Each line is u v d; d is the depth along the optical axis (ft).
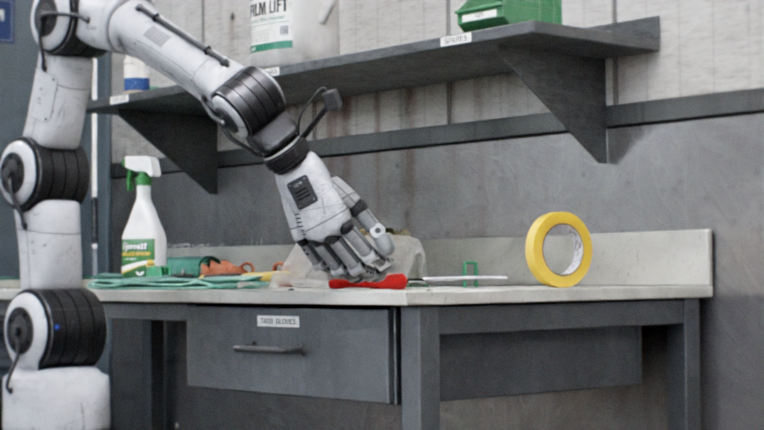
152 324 11.579
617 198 8.391
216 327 7.593
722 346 7.842
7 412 7.409
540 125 8.827
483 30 7.767
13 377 7.441
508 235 9.017
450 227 9.393
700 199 7.965
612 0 8.439
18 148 7.525
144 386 11.617
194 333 7.739
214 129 11.252
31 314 7.374
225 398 11.165
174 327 11.687
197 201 11.477
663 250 8.070
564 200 8.686
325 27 9.315
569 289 7.129
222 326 7.554
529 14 7.855
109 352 12.365
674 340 7.821
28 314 7.376
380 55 8.369
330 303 6.827
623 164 8.362
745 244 7.746
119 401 12.278
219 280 8.389
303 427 10.463
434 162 9.511
